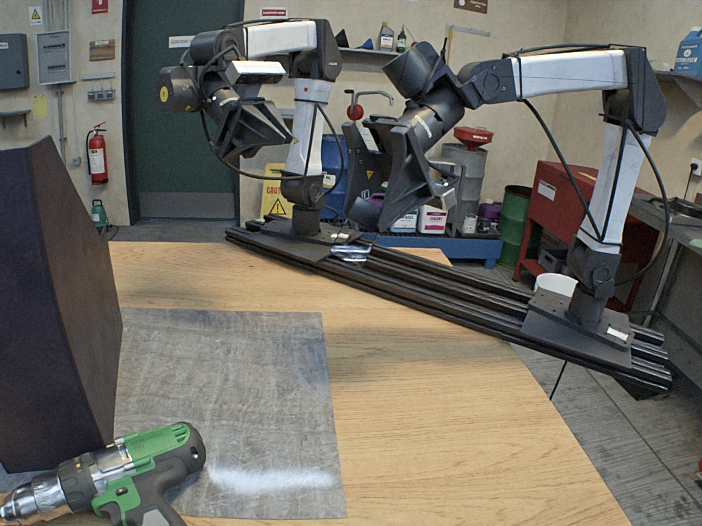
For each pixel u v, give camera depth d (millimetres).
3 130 2909
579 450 460
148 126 3252
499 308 746
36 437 346
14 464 348
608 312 720
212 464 422
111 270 584
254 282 815
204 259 891
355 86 3180
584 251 622
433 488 416
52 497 300
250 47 629
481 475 432
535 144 3522
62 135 2988
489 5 2971
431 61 504
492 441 481
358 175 545
